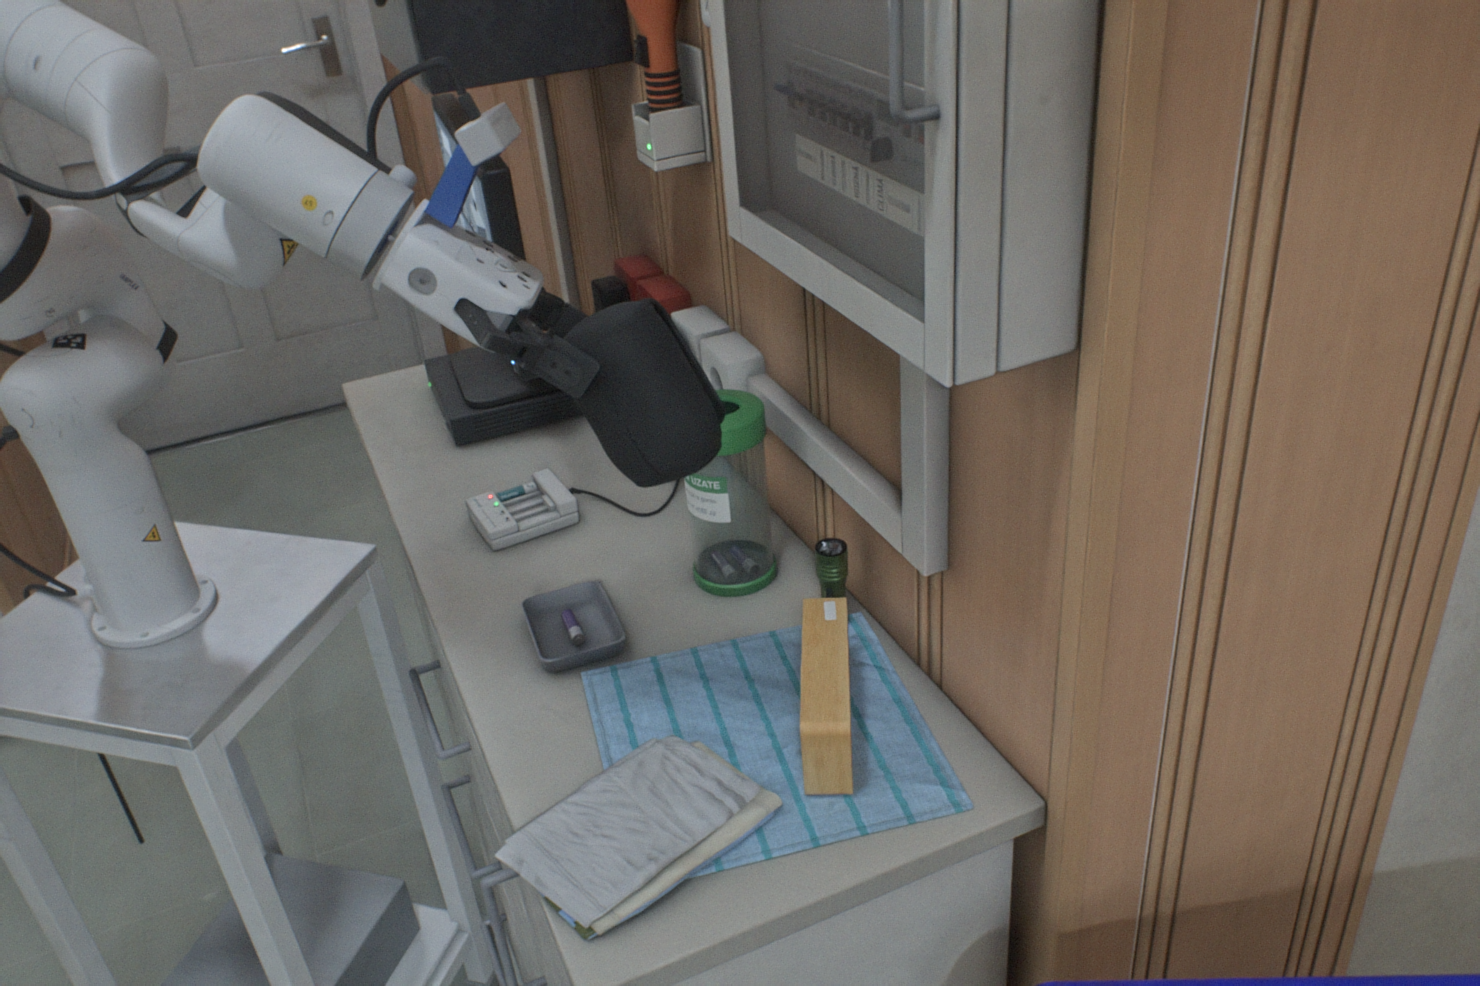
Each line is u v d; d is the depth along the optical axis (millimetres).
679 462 917
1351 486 977
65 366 1145
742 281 1369
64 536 3016
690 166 1421
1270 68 752
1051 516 916
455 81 833
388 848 2134
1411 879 1346
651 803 1058
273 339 3504
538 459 1631
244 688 1211
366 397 1837
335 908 1617
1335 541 1002
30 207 1168
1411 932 1409
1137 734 1010
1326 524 987
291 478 3311
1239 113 757
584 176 1856
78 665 1252
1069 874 1056
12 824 1340
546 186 2012
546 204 2134
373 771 2304
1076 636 924
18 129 3020
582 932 960
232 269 908
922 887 1050
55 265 1130
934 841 1016
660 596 1343
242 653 1248
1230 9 719
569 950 950
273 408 3594
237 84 3174
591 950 949
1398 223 862
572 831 1039
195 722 1161
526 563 1419
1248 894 1209
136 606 1263
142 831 2215
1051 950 1110
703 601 1329
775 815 1053
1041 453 905
